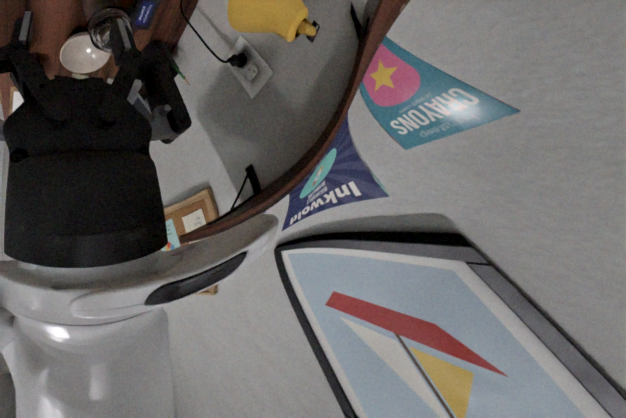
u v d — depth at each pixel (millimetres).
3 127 103
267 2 165
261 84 321
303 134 180
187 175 481
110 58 638
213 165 400
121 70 132
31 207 60
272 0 161
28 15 170
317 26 145
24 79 121
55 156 73
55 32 563
